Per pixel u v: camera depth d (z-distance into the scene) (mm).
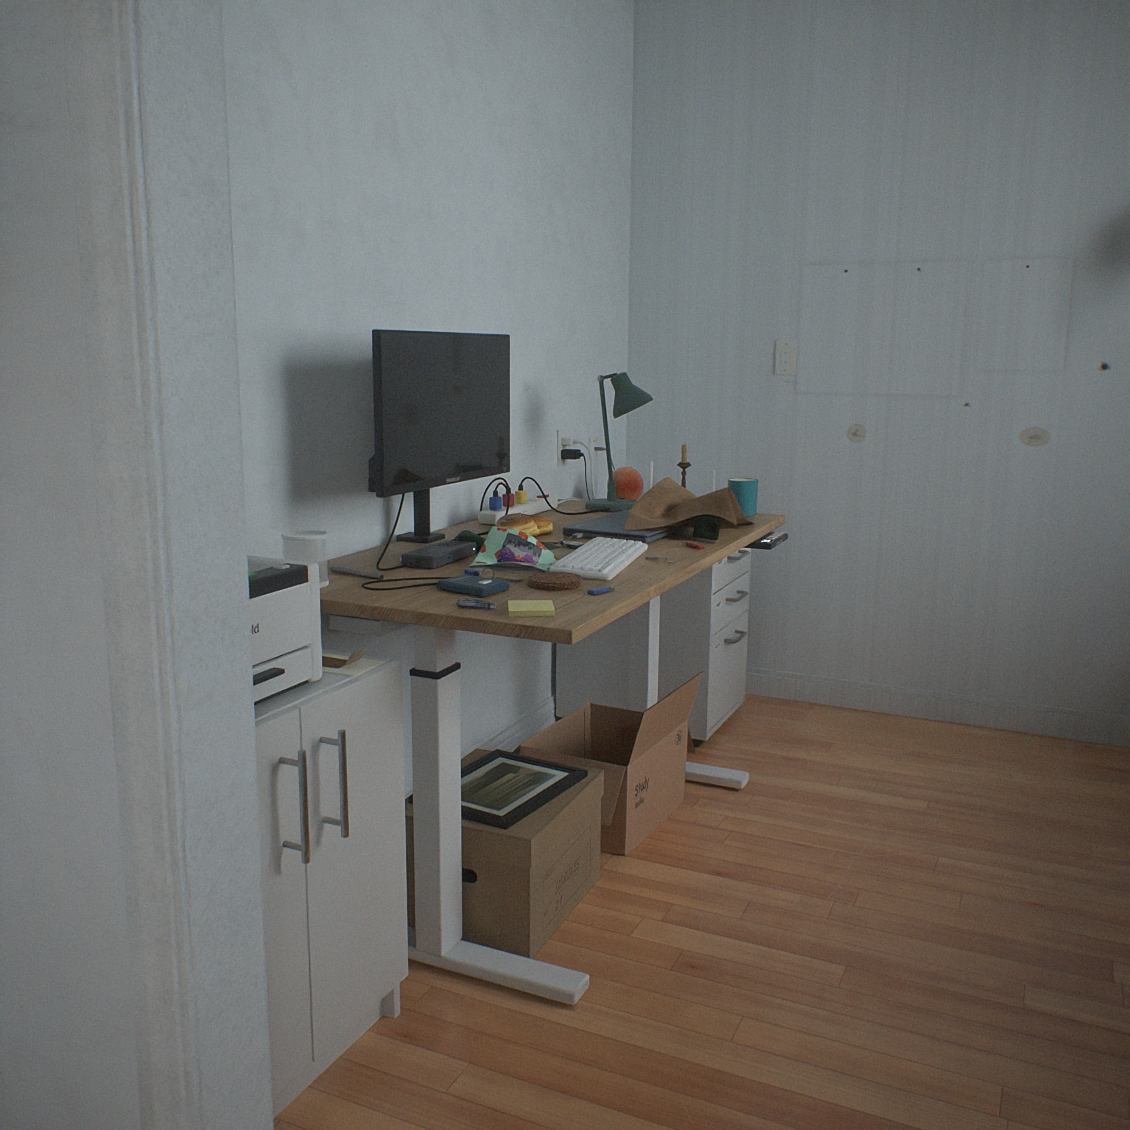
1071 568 3298
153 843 1065
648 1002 1984
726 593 3301
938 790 2963
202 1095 1112
